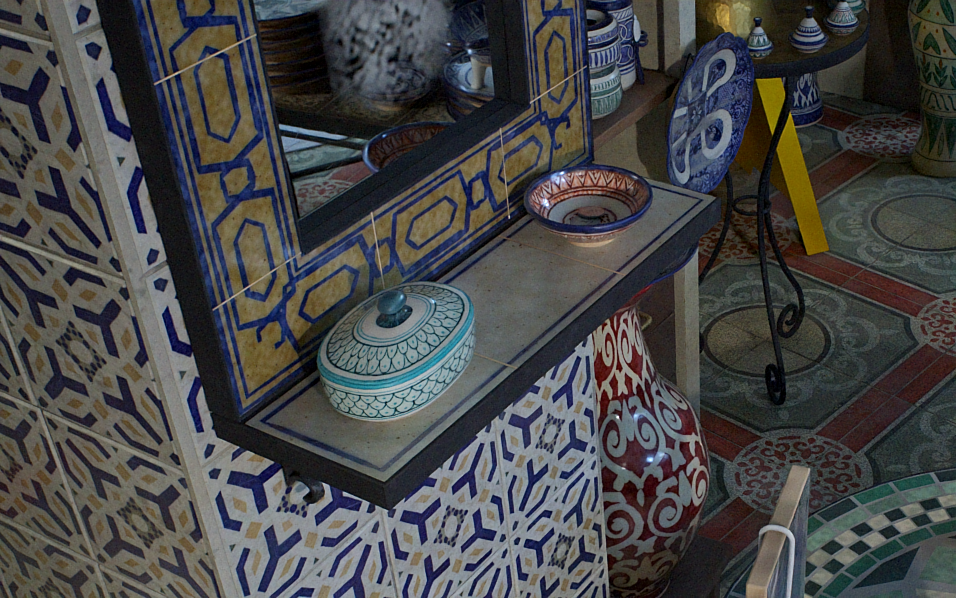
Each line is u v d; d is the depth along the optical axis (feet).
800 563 4.560
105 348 2.994
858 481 8.964
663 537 6.134
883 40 12.845
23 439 3.449
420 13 3.201
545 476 4.458
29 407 3.339
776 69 7.925
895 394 9.683
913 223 11.491
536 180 3.640
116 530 3.453
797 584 4.574
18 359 3.234
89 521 3.505
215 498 3.190
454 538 4.108
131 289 2.812
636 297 5.606
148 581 3.514
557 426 4.425
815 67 7.991
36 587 3.913
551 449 4.438
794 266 11.016
